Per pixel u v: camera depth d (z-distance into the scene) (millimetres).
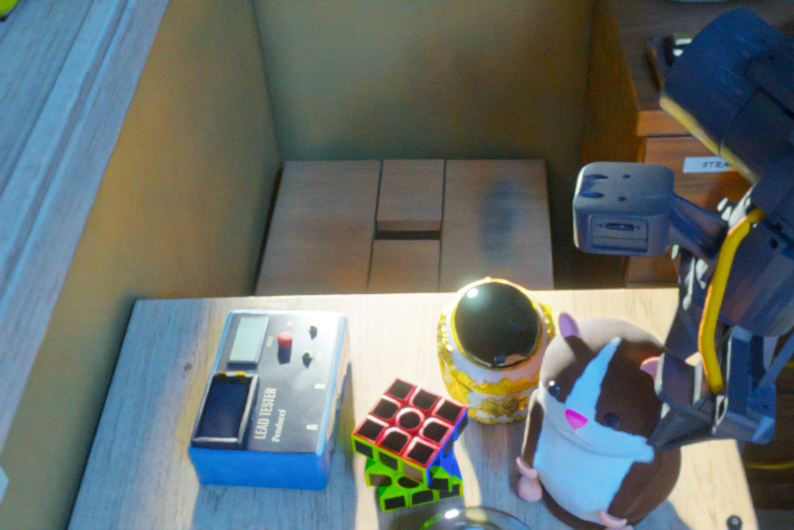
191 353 782
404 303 807
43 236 229
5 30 287
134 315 814
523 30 1394
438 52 1423
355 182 1419
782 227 477
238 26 1270
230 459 665
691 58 474
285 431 673
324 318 745
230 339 735
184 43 1016
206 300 822
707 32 472
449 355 695
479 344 682
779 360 487
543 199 1371
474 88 1464
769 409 484
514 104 1482
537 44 1410
